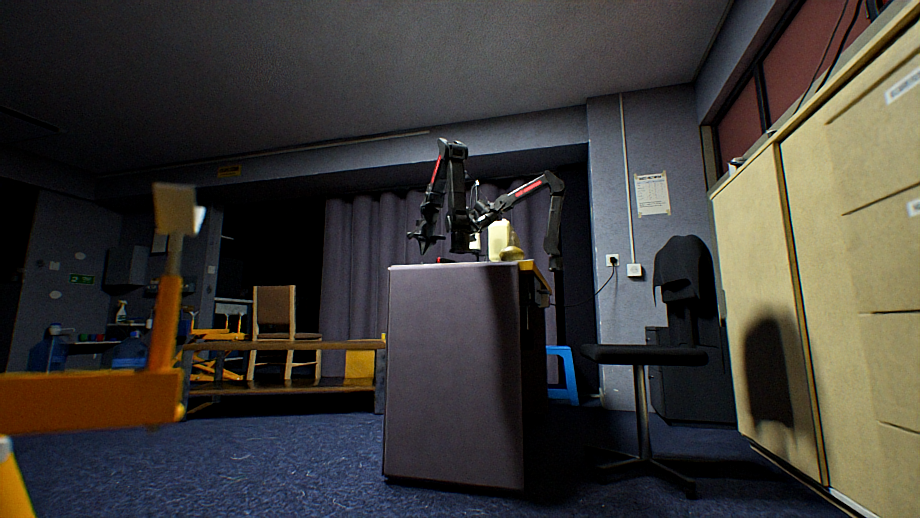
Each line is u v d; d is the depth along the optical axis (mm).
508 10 2345
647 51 2690
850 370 1159
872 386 674
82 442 1977
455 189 1361
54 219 4552
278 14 2382
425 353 1503
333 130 3797
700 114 2911
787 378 1470
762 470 1629
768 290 1581
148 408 349
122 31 2526
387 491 1407
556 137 3350
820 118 1239
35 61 2817
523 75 2953
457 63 2821
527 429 2056
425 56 2749
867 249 670
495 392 1409
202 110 3452
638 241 2940
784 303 1465
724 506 1300
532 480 1513
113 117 3575
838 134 728
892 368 630
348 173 3962
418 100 3286
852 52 1355
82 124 3702
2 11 2368
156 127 3753
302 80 3024
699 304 1627
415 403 1483
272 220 7067
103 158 4458
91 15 2396
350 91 3163
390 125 3698
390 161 3760
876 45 980
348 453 1824
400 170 3880
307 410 2742
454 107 3389
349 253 4439
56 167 4509
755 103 2277
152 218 5084
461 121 3620
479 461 1384
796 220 1398
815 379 1333
